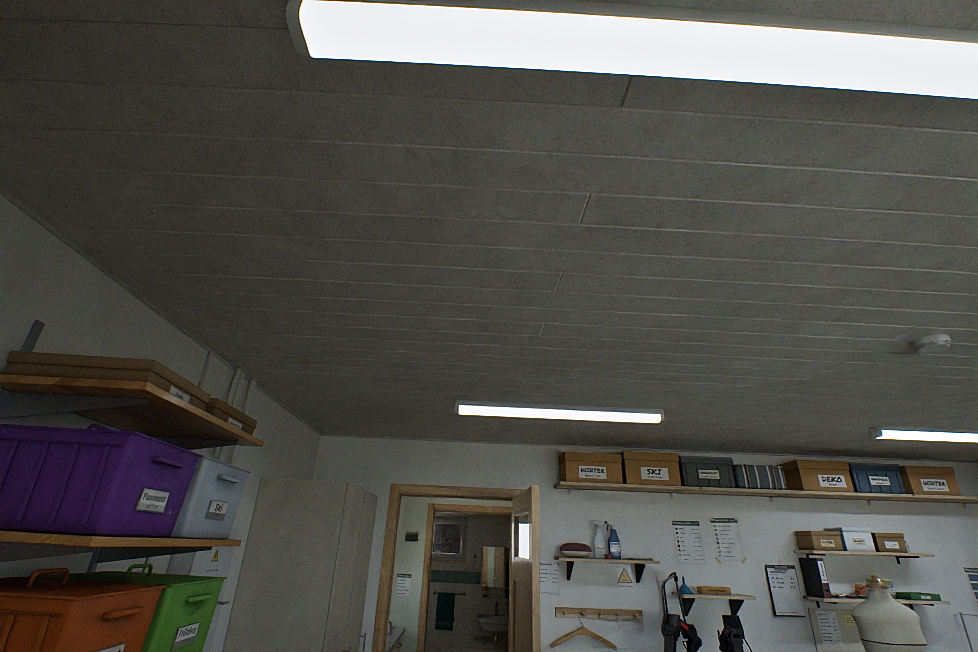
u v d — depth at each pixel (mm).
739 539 3417
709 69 709
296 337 1902
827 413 2608
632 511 3484
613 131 904
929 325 1588
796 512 3513
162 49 781
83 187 1108
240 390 2360
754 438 3231
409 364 2139
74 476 1021
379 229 1220
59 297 1301
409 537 4994
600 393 2429
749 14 687
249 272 1445
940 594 3297
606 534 3411
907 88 720
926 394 2251
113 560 1456
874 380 2100
